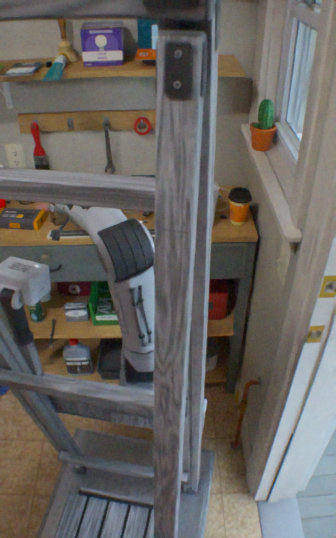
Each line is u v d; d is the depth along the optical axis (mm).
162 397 516
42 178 468
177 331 465
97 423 1903
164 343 476
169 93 348
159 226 409
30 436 1840
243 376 1887
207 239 534
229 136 1627
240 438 1851
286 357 1155
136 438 1667
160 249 421
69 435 1354
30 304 957
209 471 1561
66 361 1913
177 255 421
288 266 1177
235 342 1811
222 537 1521
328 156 817
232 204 1457
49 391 902
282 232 1065
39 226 1483
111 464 1312
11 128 1569
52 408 1194
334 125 779
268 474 1486
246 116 1580
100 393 888
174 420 533
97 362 2048
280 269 1240
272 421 1315
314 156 933
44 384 902
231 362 1892
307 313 1021
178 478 595
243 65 1463
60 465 1740
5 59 1412
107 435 1673
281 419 1256
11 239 1441
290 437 1316
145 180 463
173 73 340
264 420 1396
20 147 1613
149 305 944
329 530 1529
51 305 1886
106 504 1315
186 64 335
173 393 510
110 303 1880
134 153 1657
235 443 1799
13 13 332
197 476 1324
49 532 1370
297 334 1066
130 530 1247
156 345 479
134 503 1323
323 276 914
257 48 1378
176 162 377
